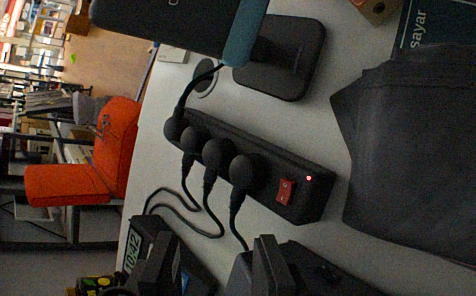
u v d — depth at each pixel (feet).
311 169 0.862
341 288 0.730
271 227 1.106
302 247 0.940
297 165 0.889
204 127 1.208
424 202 0.635
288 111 1.101
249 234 1.180
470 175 0.557
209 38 0.420
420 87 0.659
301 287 0.284
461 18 0.658
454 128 0.597
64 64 19.014
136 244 1.488
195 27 0.415
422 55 0.669
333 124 0.965
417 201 0.649
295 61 1.029
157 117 1.799
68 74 16.852
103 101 8.346
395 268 0.756
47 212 5.000
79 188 4.210
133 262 1.515
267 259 0.304
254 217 1.171
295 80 1.023
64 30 13.517
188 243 1.467
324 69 1.004
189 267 1.300
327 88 0.991
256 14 0.407
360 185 0.796
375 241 0.817
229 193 1.283
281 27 1.088
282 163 0.924
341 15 0.964
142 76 7.771
